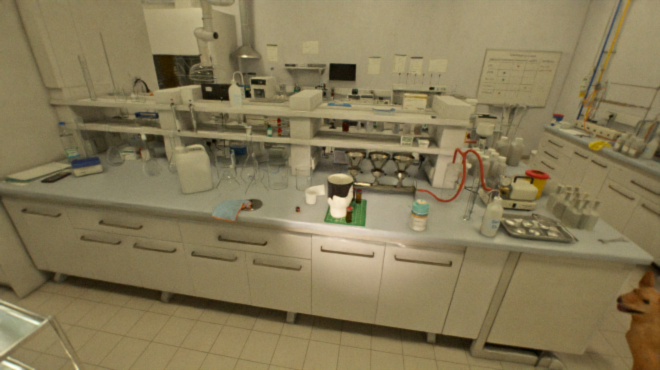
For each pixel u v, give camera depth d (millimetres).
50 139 2109
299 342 1769
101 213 1713
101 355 1644
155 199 1637
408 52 4870
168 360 1635
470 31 4595
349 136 2029
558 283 1391
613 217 2752
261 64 5350
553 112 4881
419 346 1762
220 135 1962
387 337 1816
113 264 1893
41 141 2049
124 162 2177
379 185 1752
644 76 3241
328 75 5239
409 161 1612
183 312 1949
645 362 1387
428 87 4737
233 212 1505
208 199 1654
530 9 4342
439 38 4709
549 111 4885
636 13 3394
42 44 1895
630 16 3477
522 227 1453
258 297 1790
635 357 1429
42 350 1653
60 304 1968
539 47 4526
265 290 1754
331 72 5119
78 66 2138
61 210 1762
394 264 1514
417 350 1737
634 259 1249
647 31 3234
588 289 1378
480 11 4461
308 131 1869
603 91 3671
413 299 1593
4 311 1055
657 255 2290
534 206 1591
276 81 5437
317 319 1931
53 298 2014
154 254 1784
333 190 1424
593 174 3053
